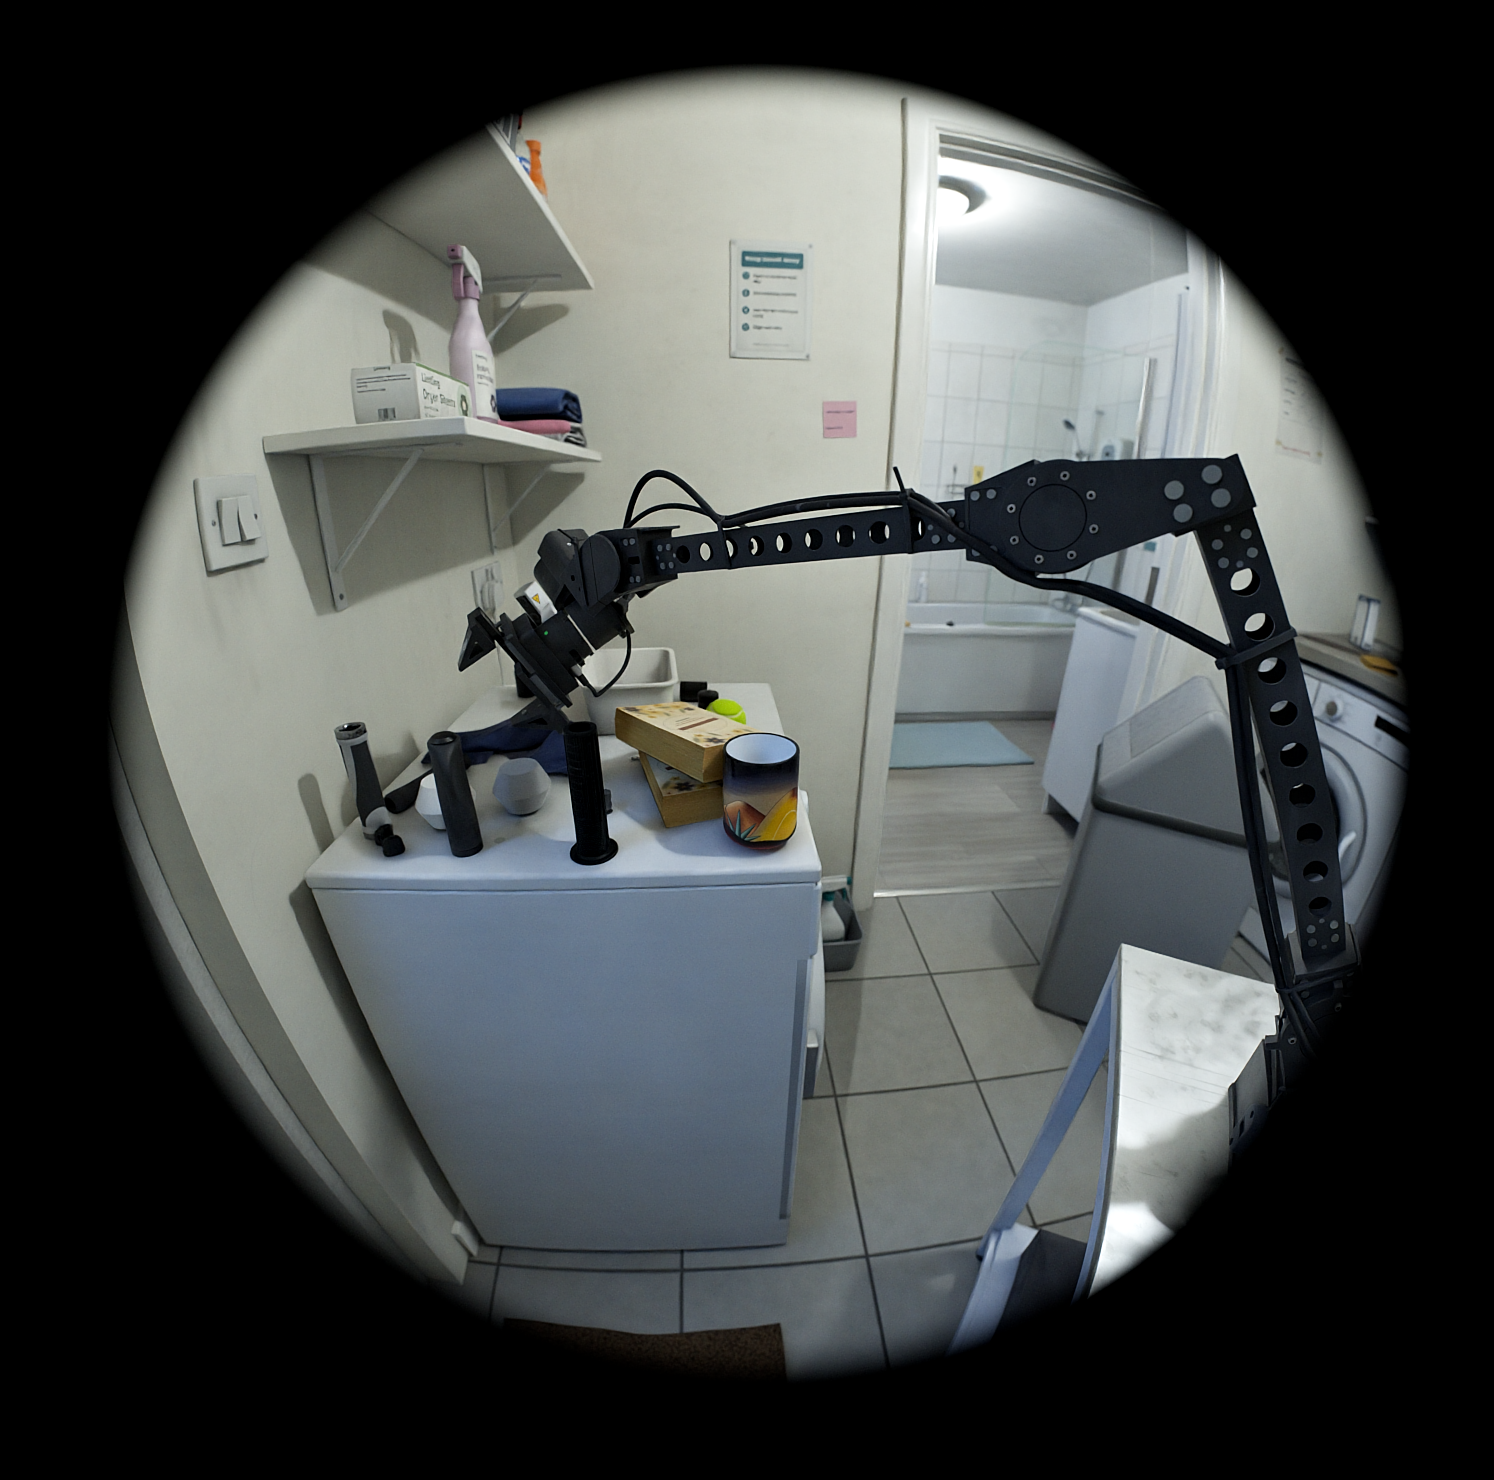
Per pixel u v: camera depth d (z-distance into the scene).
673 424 1.224
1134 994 0.535
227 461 0.458
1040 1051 1.286
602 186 1.025
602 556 0.532
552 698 0.613
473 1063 0.665
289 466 0.554
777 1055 0.691
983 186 1.791
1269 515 1.387
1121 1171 0.373
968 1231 0.924
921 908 1.774
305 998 0.567
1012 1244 0.782
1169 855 1.118
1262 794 0.992
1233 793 1.017
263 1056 0.542
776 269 1.114
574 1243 0.867
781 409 1.228
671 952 0.612
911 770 2.650
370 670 0.733
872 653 1.463
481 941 0.590
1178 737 1.056
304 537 0.589
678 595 1.370
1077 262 2.375
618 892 0.577
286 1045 0.534
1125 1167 0.376
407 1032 0.639
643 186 1.032
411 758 0.842
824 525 0.426
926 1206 0.974
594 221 1.052
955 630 2.980
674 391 1.198
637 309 1.128
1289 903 1.419
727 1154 0.773
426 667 0.893
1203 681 1.204
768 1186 0.817
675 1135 0.746
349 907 0.563
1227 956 1.529
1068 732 2.121
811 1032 0.792
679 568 0.518
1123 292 2.658
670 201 1.049
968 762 2.699
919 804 2.364
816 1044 0.773
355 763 0.571
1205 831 1.059
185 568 0.420
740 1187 0.813
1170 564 1.466
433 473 0.898
